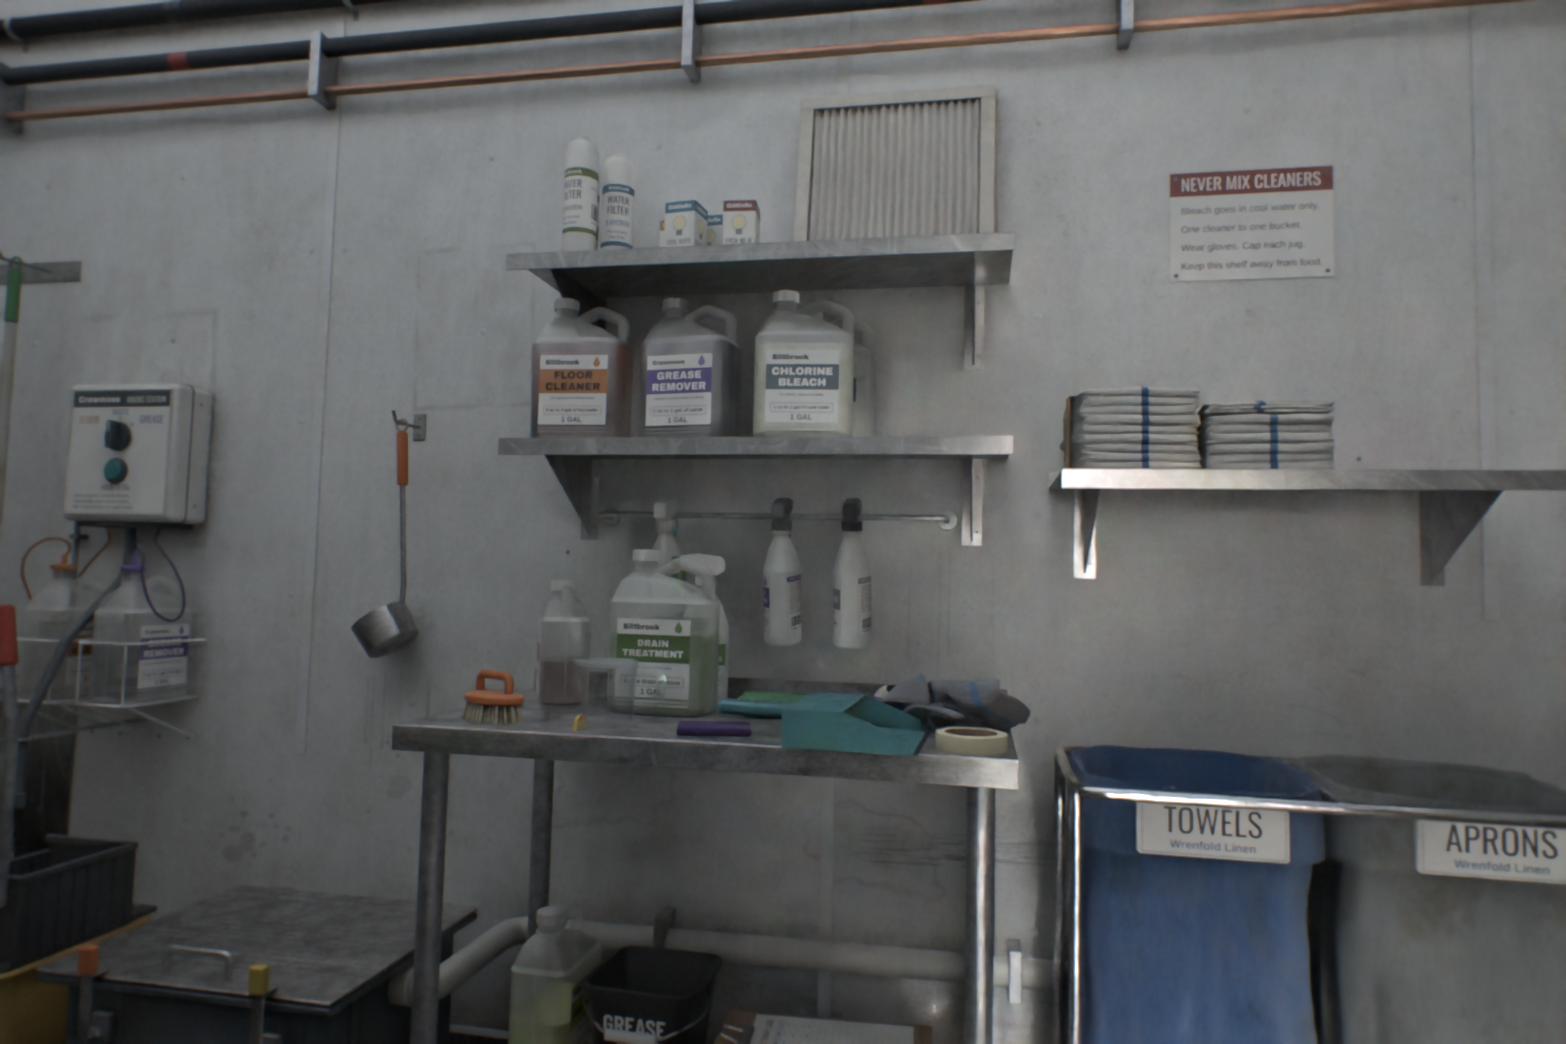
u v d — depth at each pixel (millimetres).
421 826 1579
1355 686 1854
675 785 2092
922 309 2061
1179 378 1953
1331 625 1869
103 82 2505
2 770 1768
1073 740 1944
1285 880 1430
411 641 2233
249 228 2392
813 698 1574
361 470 2288
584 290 2122
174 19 2430
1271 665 1884
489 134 2284
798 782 2043
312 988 1617
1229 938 1439
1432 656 1832
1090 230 2006
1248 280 1941
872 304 2083
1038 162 2036
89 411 2306
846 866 2012
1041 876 1938
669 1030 1706
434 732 1549
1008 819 1957
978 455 1963
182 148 2445
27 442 2474
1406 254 1889
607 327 2195
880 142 2047
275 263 2371
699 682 1716
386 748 2227
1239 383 1931
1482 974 1374
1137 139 2001
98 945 1778
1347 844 1449
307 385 2331
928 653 2010
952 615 2006
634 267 1980
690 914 2067
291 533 2312
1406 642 1842
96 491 2287
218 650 2327
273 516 2324
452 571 2226
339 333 2324
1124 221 1994
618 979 1888
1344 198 1917
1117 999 1479
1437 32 1906
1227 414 1687
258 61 2356
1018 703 1605
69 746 2381
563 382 1926
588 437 1915
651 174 2200
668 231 1938
